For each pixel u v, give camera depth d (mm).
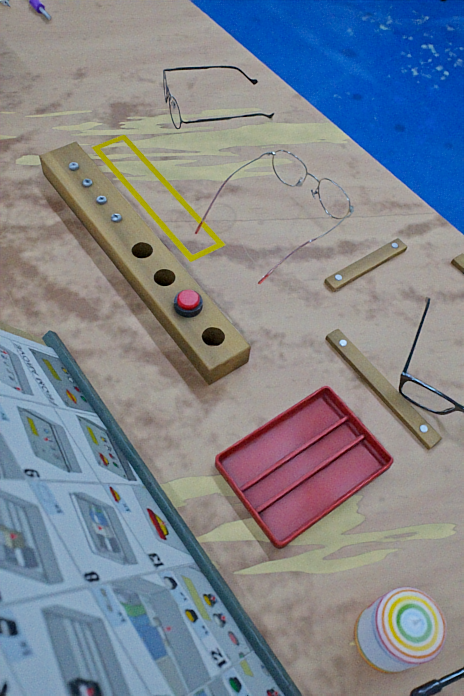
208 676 399
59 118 829
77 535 399
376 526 560
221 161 806
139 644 366
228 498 564
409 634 440
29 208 738
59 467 445
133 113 846
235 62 926
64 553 373
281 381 634
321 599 522
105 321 659
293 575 531
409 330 681
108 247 685
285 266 718
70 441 490
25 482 396
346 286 708
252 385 629
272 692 452
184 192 771
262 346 656
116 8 981
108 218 695
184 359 640
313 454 590
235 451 585
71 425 514
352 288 707
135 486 526
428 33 2475
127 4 989
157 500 535
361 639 485
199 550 513
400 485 582
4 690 265
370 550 548
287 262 721
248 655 464
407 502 574
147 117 843
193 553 512
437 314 695
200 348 611
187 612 439
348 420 611
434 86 2285
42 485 409
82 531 407
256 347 654
